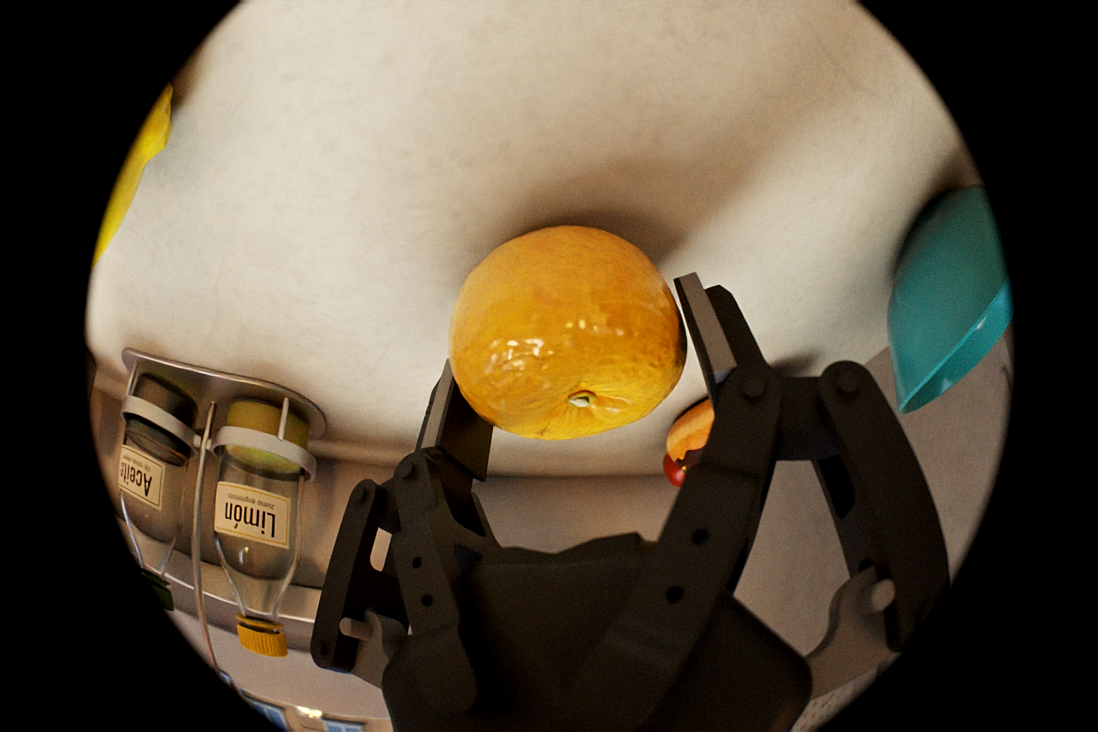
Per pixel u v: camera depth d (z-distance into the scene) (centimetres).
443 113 7.4
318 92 6.0
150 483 9.5
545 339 7.6
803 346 19.3
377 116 7.0
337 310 12.2
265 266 9.8
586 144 8.6
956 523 37.6
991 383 36.9
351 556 7.8
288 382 15.5
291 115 6.3
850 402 5.1
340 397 17.3
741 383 6.4
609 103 7.7
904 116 6.6
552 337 7.6
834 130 7.9
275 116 6.1
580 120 8.0
